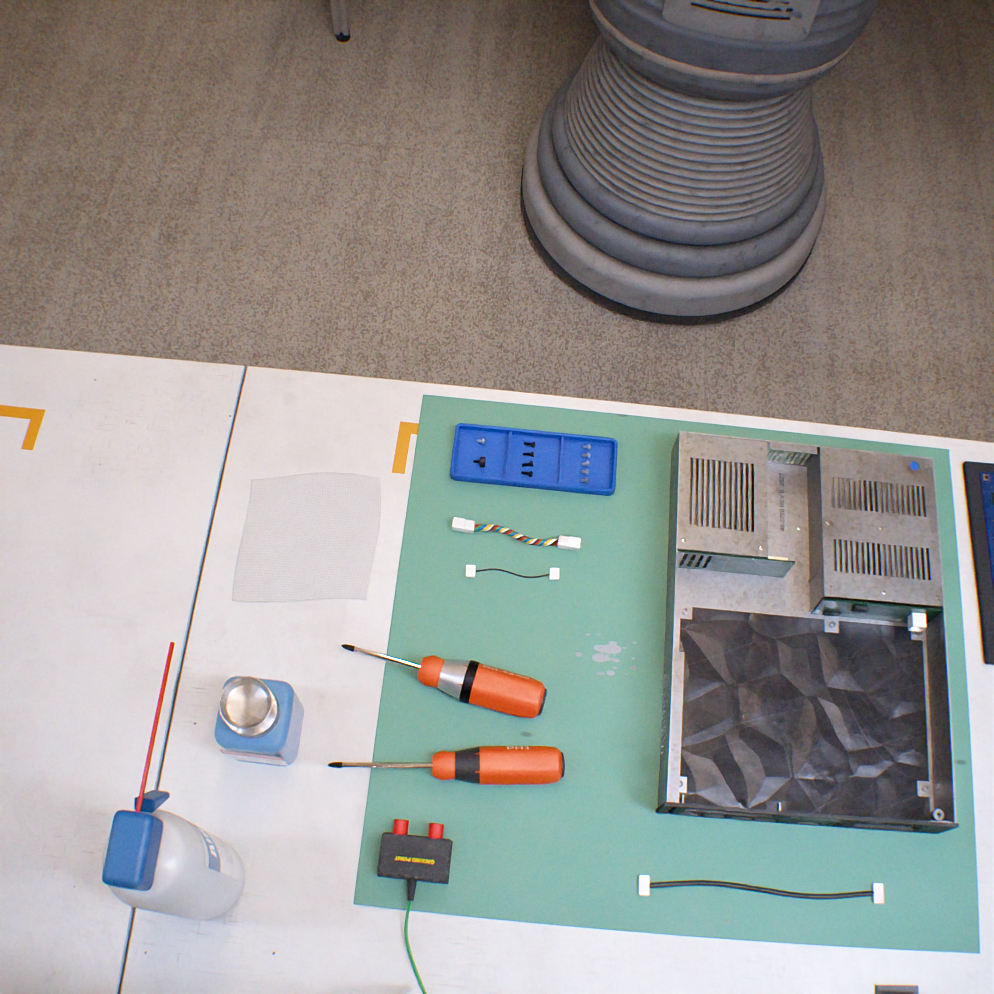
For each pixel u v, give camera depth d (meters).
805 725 0.892
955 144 2.262
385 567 0.944
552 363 1.993
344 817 0.854
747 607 0.935
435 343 2.004
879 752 0.884
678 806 0.821
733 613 0.932
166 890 0.657
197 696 0.891
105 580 0.930
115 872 0.622
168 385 1.012
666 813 0.858
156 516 0.957
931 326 2.059
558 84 2.287
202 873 0.692
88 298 2.025
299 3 2.372
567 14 2.380
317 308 2.028
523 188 2.073
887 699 0.903
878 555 0.922
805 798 0.867
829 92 2.309
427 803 0.859
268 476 0.976
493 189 2.159
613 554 0.953
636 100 1.722
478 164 2.185
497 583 0.939
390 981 0.804
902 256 2.127
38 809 0.847
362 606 0.928
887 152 2.242
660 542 0.959
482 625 0.923
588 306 2.048
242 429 0.995
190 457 0.982
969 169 2.234
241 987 0.798
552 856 0.845
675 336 2.027
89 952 0.803
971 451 1.010
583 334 2.022
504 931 0.822
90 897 0.820
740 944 0.822
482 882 0.835
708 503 0.952
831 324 2.051
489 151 2.201
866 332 2.047
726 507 0.929
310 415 1.003
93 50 2.300
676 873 0.842
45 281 2.039
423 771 0.870
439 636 0.917
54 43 2.308
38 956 0.800
